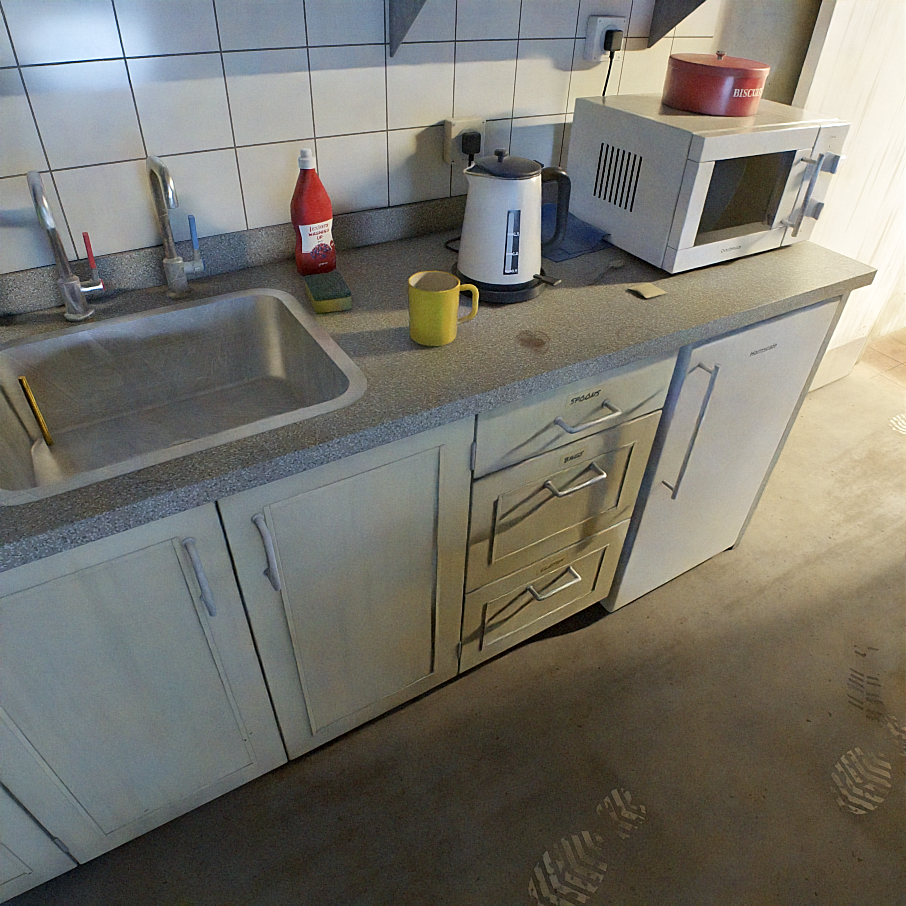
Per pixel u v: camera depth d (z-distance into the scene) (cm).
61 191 102.0
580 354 103.3
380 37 114.4
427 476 101.5
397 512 102.6
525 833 130.4
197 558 81.6
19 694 83.0
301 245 118.7
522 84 134.2
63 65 92.9
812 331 140.9
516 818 132.7
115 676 90.4
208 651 97.6
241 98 108.3
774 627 172.5
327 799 134.3
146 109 101.9
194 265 112.8
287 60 108.7
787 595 181.3
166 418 113.9
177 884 120.4
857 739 147.8
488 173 115.5
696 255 127.2
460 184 140.2
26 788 93.4
